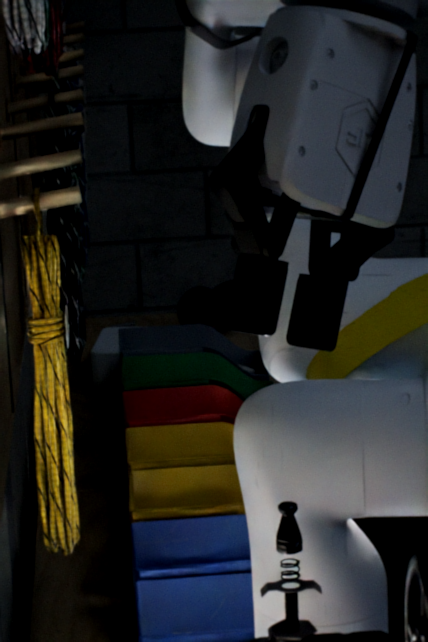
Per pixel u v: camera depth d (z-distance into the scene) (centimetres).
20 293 244.9
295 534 100.5
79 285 243.0
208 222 571.9
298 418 123.0
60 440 172.5
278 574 125.4
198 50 133.5
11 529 233.7
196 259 574.2
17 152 260.4
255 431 123.6
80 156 188.7
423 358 128.0
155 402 273.2
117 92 559.8
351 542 126.3
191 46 134.3
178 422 258.7
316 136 94.3
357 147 96.7
